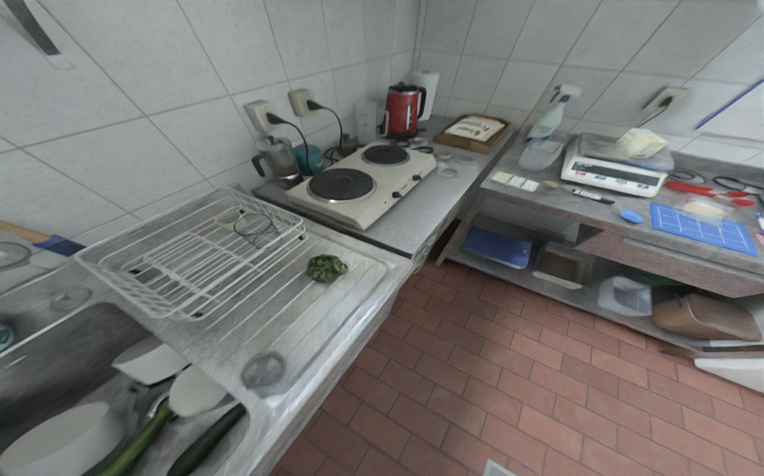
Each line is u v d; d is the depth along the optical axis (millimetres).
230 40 506
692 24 678
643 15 704
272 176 807
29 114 359
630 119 908
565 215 757
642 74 800
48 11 326
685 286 1264
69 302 470
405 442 943
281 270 546
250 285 519
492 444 943
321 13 630
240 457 325
